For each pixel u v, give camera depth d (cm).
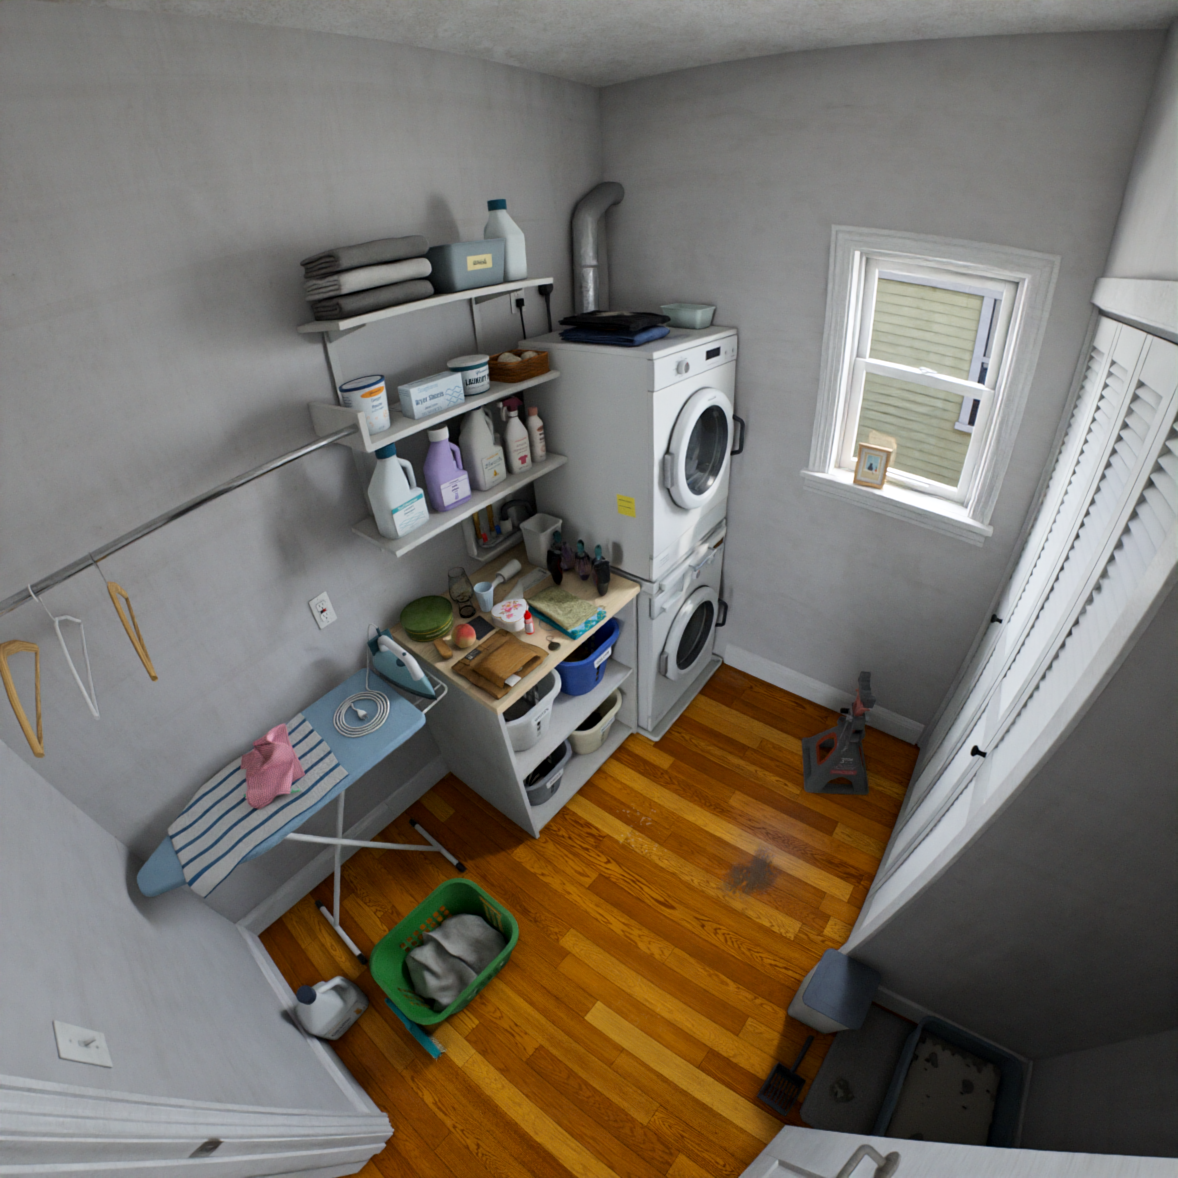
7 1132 30.4
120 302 81.3
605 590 189.2
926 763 188.3
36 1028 43.9
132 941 82.4
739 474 222.5
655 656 219.6
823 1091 116.3
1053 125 89.7
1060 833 69.6
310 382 128.2
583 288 189.6
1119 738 56.7
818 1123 108.9
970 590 177.3
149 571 106.8
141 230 78.6
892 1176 50.2
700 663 272.0
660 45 118.6
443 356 161.5
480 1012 145.5
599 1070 129.3
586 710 205.6
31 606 83.8
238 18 71.4
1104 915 69.0
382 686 159.0
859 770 207.2
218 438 112.3
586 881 188.8
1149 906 61.8
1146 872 60.3
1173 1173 20.5
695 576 219.0
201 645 124.4
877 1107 109.4
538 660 163.7
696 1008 144.8
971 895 90.1
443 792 224.5
